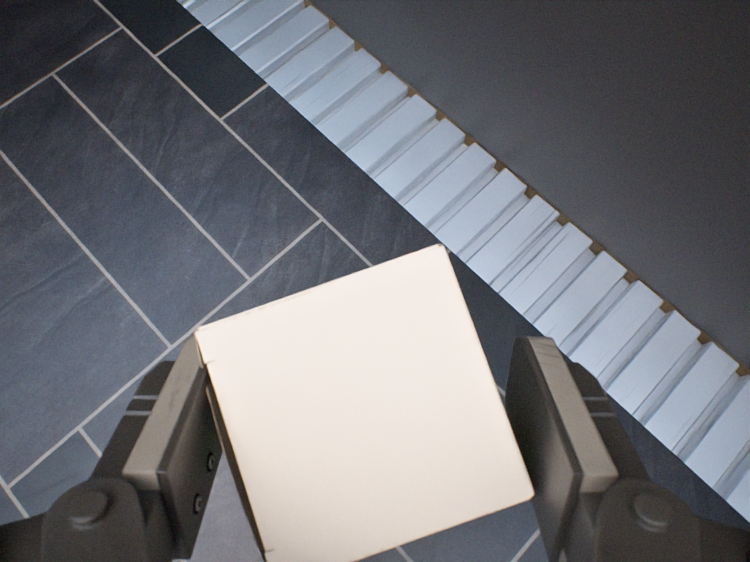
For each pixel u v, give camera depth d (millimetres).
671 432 376
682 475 365
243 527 350
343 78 468
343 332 101
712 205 316
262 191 429
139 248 411
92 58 468
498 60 365
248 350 101
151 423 90
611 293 421
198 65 468
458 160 444
